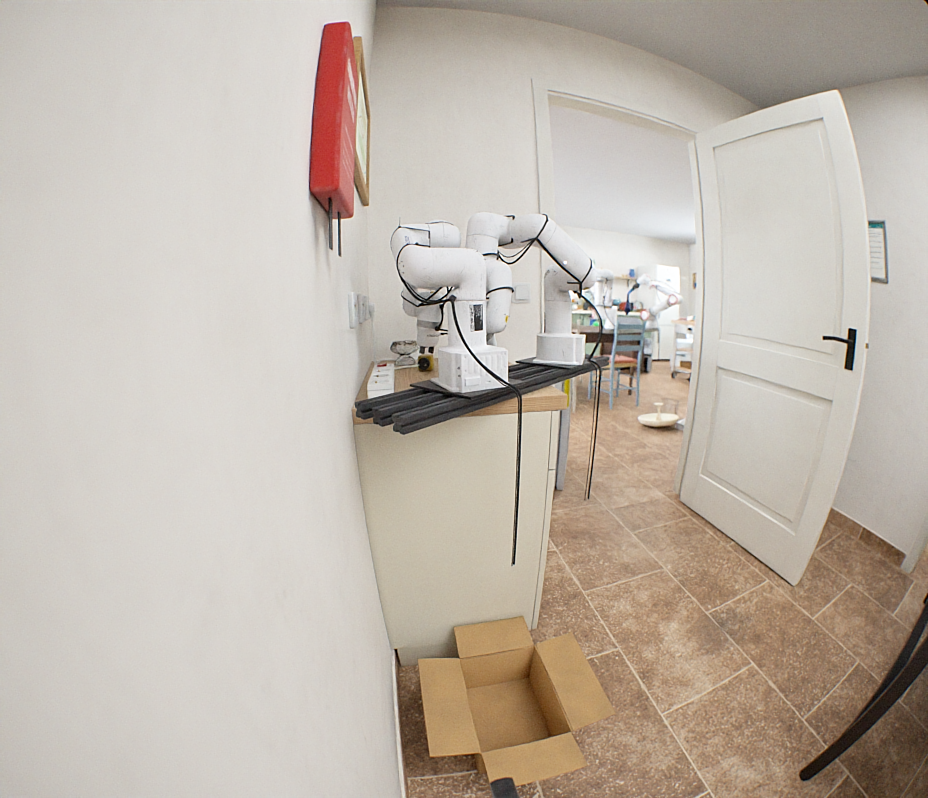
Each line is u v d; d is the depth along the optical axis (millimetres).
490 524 896
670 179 3169
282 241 311
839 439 900
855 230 699
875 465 1101
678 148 2365
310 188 393
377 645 718
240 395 223
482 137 1260
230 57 136
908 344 865
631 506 1888
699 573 1293
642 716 736
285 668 216
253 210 232
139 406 115
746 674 755
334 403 579
